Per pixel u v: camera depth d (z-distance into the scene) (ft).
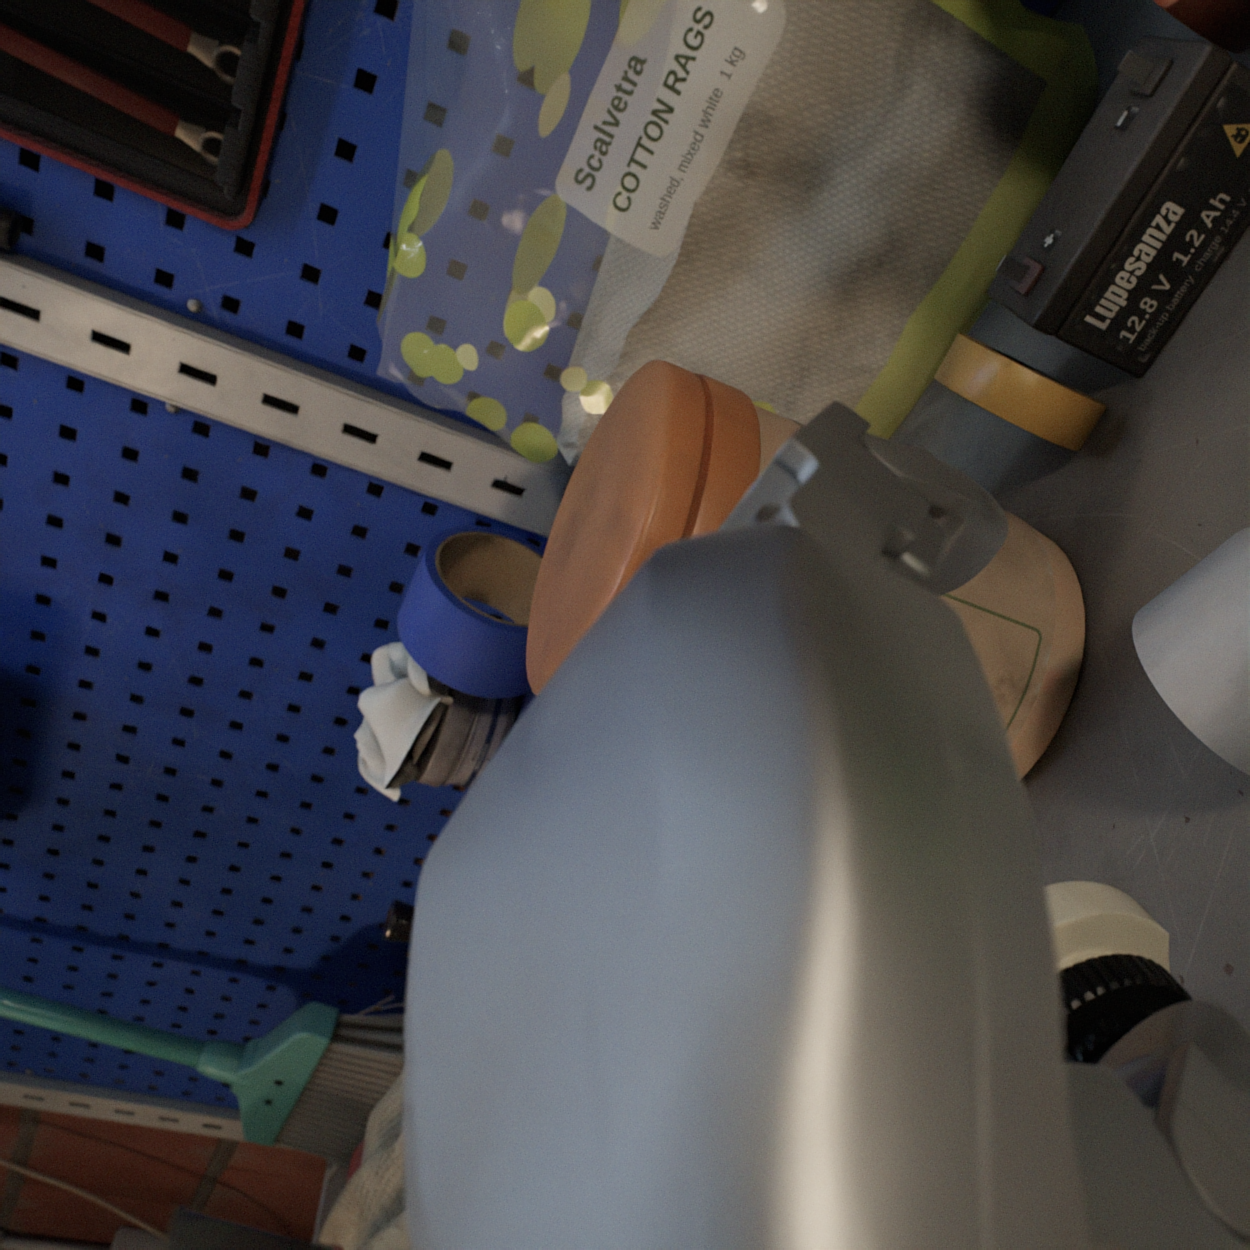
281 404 2.233
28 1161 4.693
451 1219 0.314
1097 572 1.230
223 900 3.239
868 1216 0.229
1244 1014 0.890
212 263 1.967
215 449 2.222
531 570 1.985
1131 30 1.527
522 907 0.353
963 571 0.610
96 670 2.613
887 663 0.323
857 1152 0.235
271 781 2.897
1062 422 1.238
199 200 1.881
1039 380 1.218
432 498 2.319
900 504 0.475
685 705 0.320
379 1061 3.186
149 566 2.413
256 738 2.786
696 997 0.260
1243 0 1.180
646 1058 0.262
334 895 3.242
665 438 1.043
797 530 0.357
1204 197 1.155
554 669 1.125
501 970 0.348
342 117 1.812
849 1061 0.242
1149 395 1.244
